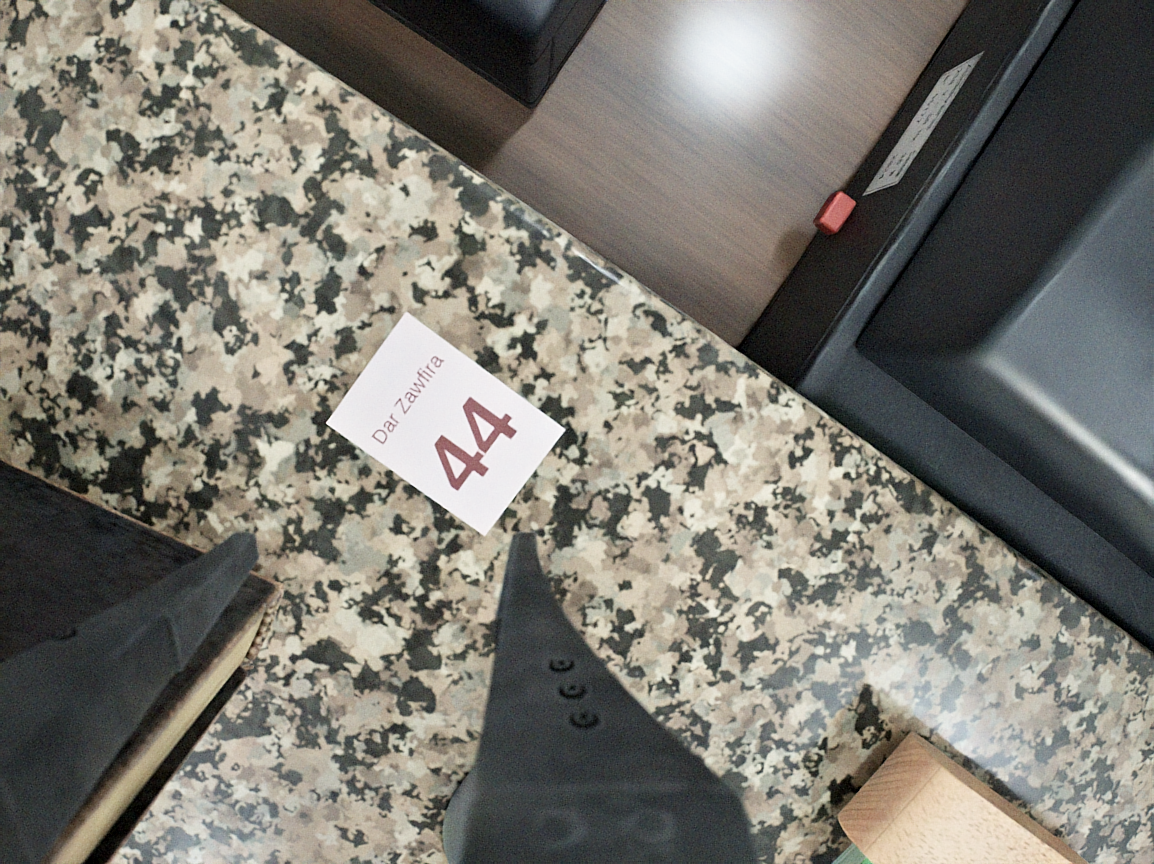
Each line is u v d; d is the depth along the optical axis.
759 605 0.248
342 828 0.250
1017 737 0.263
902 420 0.287
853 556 0.248
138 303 0.221
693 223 0.377
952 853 0.233
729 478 0.242
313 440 0.231
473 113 0.362
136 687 0.110
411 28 0.346
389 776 0.248
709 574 0.246
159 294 0.221
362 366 0.229
